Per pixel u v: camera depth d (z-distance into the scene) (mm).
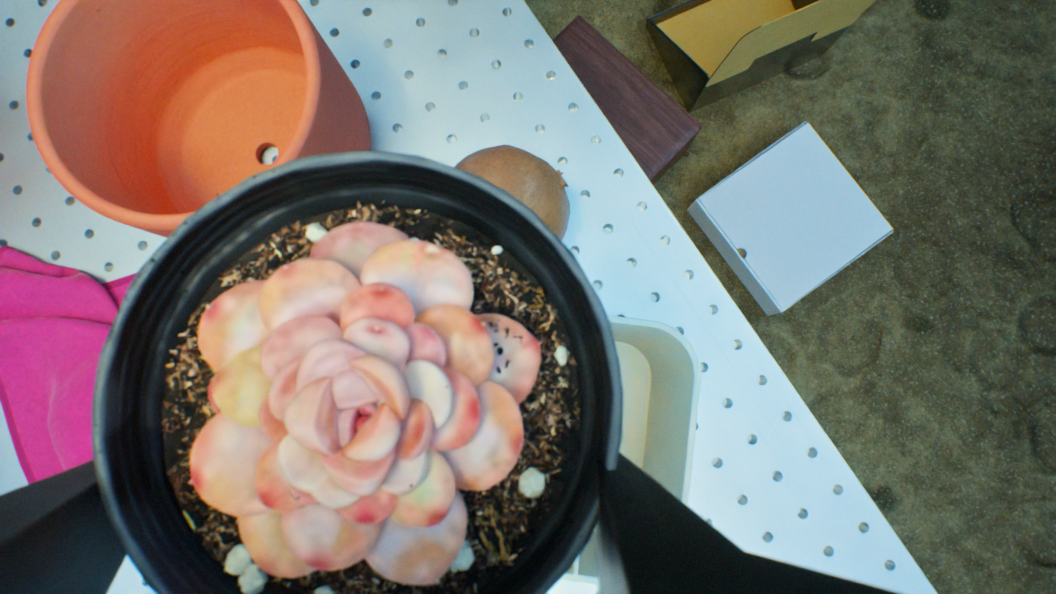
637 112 1177
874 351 1288
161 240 424
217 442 113
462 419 114
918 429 1271
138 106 384
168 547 116
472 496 128
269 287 114
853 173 1323
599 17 1373
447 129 425
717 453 400
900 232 1309
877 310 1295
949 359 1282
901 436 1270
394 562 114
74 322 403
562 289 130
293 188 124
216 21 376
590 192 418
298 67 416
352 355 107
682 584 82
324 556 110
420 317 121
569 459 129
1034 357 1277
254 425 114
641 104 1178
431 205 134
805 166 1248
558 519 126
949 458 1263
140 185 376
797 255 1232
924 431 1270
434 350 114
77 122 337
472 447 118
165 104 405
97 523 111
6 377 416
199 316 128
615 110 1179
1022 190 1309
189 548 120
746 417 401
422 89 429
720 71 1156
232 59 413
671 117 1173
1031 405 1268
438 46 431
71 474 113
